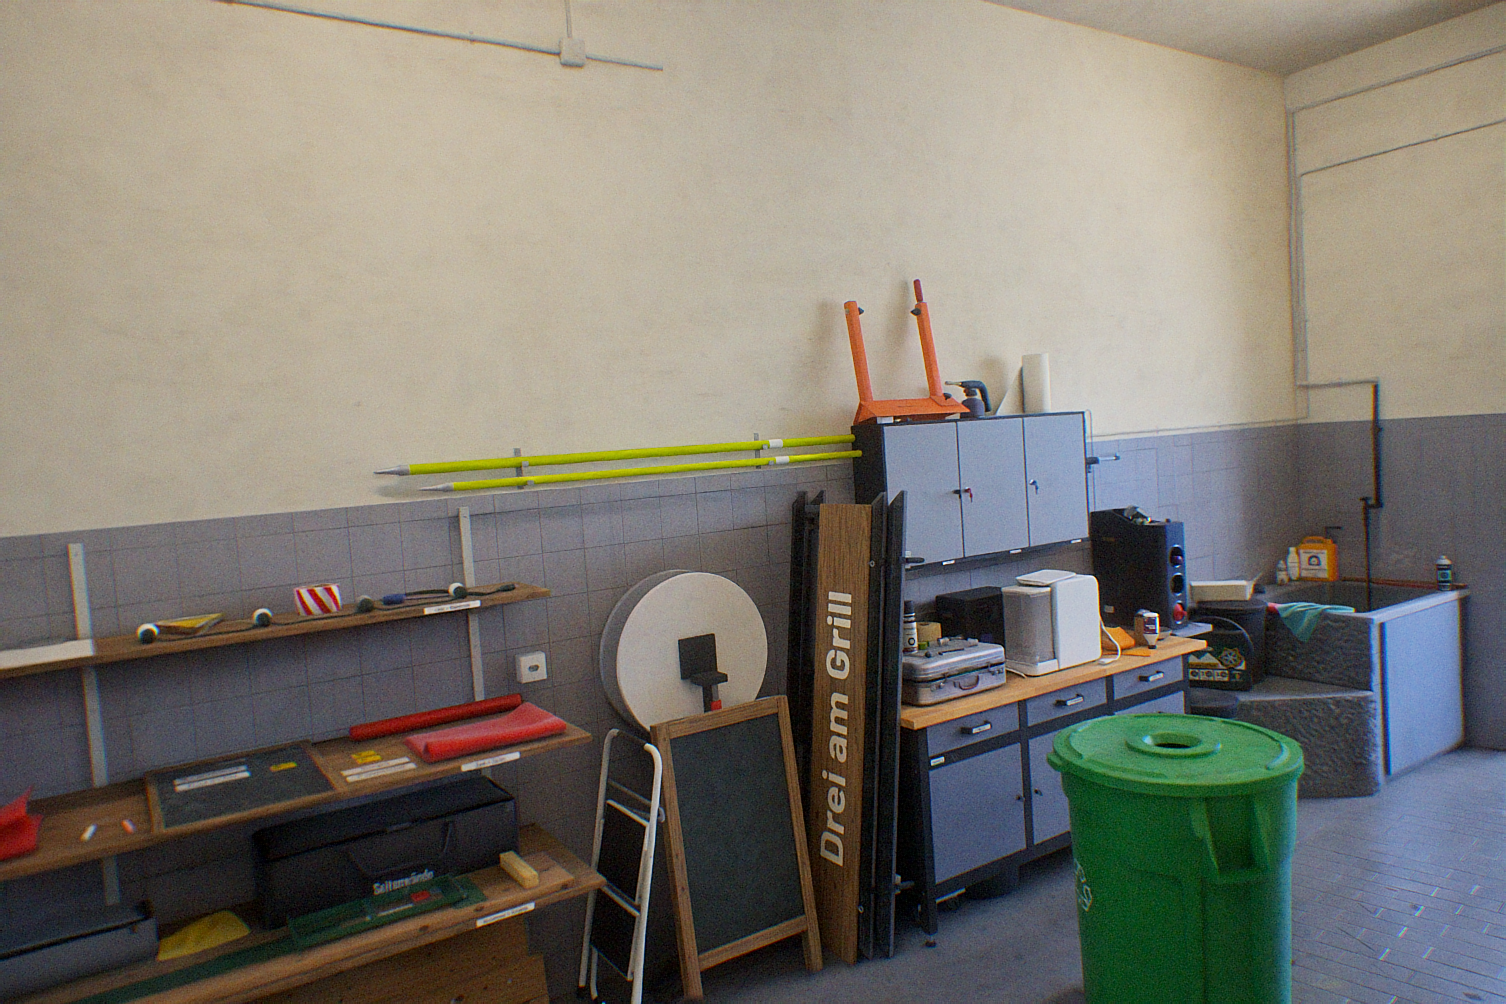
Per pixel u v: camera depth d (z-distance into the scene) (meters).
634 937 3.172
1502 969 3.246
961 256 4.473
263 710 2.954
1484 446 5.167
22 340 2.641
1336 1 4.804
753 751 3.479
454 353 3.256
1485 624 5.233
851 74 4.127
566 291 3.463
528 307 3.390
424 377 3.205
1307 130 5.771
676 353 3.698
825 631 3.724
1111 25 4.911
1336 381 5.728
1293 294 5.919
